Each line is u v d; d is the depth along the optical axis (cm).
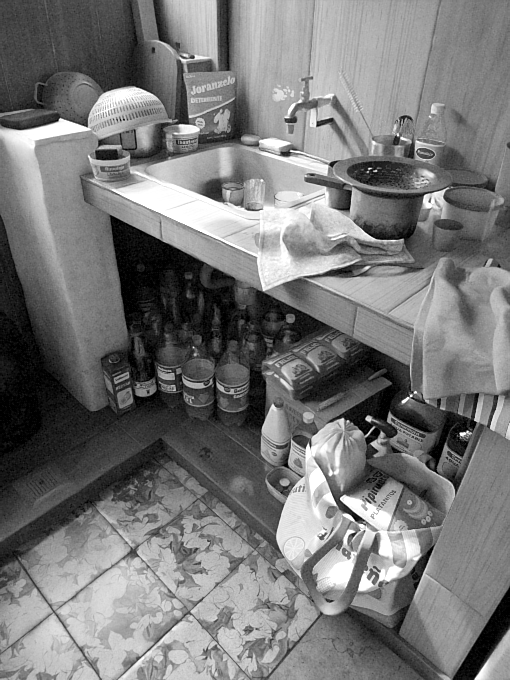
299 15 140.4
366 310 87.7
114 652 124.7
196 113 161.0
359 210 105.2
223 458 166.0
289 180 154.2
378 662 124.2
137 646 125.9
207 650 125.5
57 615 131.7
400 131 118.7
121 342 177.1
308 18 138.8
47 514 149.5
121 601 134.8
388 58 128.1
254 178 163.8
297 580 140.5
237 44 159.2
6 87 151.0
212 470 162.0
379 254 102.6
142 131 147.8
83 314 161.0
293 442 151.6
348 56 135.3
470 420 140.9
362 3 127.0
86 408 183.5
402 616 124.0
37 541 148.4
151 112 146.1
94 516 155.6
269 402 171.7
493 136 118.6
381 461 132.3
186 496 162.1
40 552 145.6
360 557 114.8
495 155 120.0
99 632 128.4
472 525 91.1
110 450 167.8
